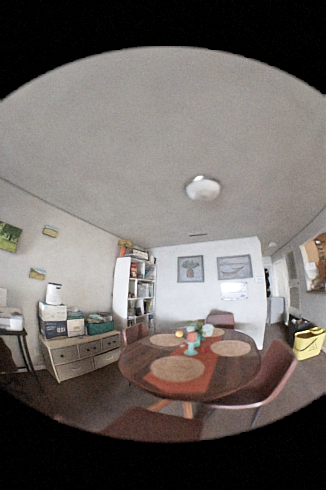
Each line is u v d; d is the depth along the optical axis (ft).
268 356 1.632
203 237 7.498
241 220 5.292
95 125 1.463
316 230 4.097
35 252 3.359
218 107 1.108
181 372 1.578
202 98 0.961
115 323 5.498
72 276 4.615
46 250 3.776
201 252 8.063
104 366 3.209
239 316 5.647
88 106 0.963
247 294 5.979
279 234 6.462
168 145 2.163
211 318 5.548
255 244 6.796
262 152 1.946
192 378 1.337
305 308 4.624
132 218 5.494
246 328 5.165
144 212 5.020
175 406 1.186
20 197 2.760
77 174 2.800
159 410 0.995
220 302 6.425
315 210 3.535
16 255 2.681
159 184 3.475
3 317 1.201
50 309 2.869
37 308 2.870
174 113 1.357
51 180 2.794
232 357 1.980
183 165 2.744
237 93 0.692
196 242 8.393
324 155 1.196
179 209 4.771
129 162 2.632
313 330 2.665
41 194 3.319
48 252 3.842
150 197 4.089
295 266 6.672
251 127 1.387
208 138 1.895
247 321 5.330
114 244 7.257
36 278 3.157
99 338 3.658
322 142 0.897
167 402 1.198
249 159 2.255
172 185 3.508
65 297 4.057
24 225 3.016
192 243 8.548
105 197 3.995
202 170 2.863
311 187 2.467
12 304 2.102
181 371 1.617
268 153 1.919
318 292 3.666
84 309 4.652
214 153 2.282
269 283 11.048
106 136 1.800
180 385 1.143
